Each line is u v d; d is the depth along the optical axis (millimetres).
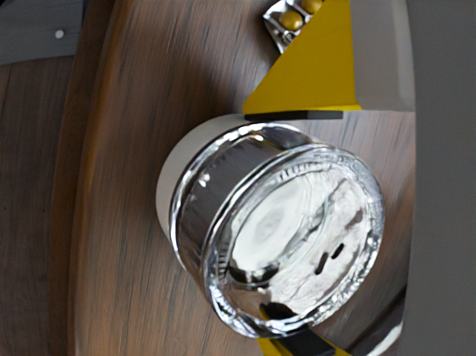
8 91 734
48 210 868
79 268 113
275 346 98
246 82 115
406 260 183
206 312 138
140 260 119
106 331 122
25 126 781
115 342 125
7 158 782
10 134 769
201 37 105
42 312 938
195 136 107
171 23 100
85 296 115
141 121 105
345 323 177
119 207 111
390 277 181
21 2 654
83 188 108
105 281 116
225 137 98
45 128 805
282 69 82
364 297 177
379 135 146
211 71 109
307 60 71
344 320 176
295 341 97
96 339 122
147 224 117
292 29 105
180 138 112
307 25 70
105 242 112
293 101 78
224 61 110
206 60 108
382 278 178
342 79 61
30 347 949
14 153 788
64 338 811
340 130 137
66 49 755
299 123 128
